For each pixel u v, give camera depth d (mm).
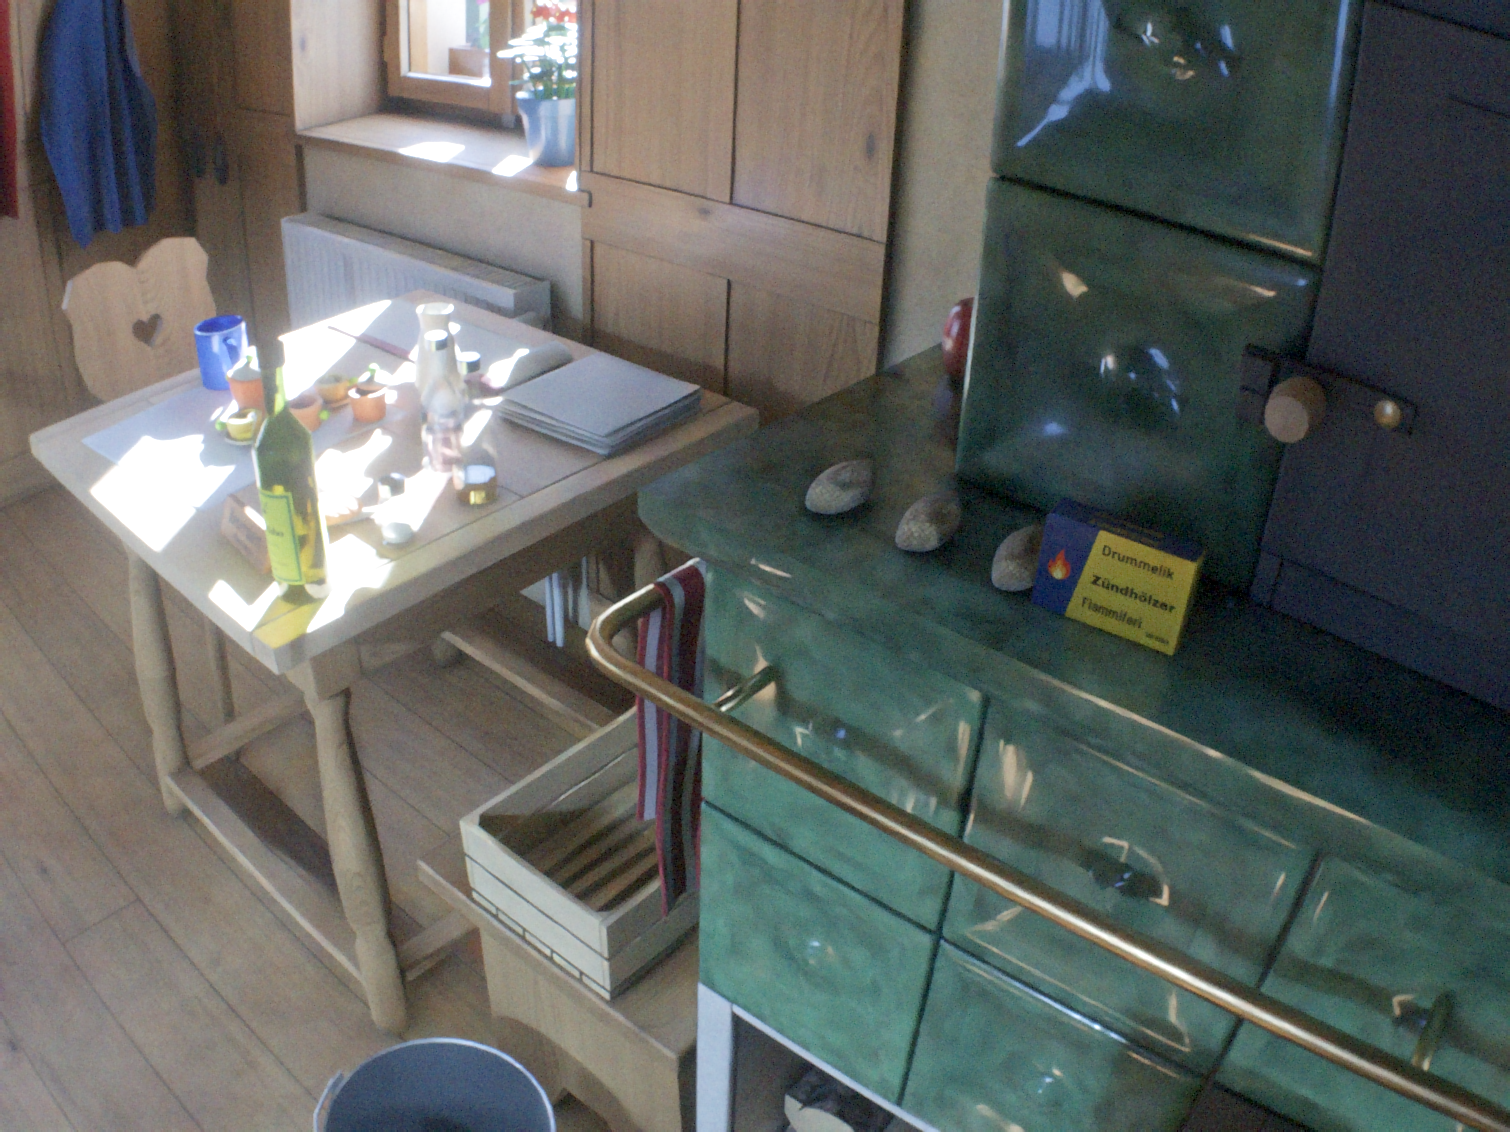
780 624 804
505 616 2604
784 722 854
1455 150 501
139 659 1809
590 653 835
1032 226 708
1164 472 725
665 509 781
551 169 2174
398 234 2481
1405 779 562
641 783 1010
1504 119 477
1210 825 640
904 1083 926
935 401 930
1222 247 632
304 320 2649
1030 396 764
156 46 2785
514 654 2304
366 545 1377
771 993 993
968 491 807
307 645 1231
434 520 1432
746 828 913
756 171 1800
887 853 829
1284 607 690
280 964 1744
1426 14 485
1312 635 674
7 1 2300
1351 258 566
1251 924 641
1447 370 550
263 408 1646
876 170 1664
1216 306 654
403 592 1318
